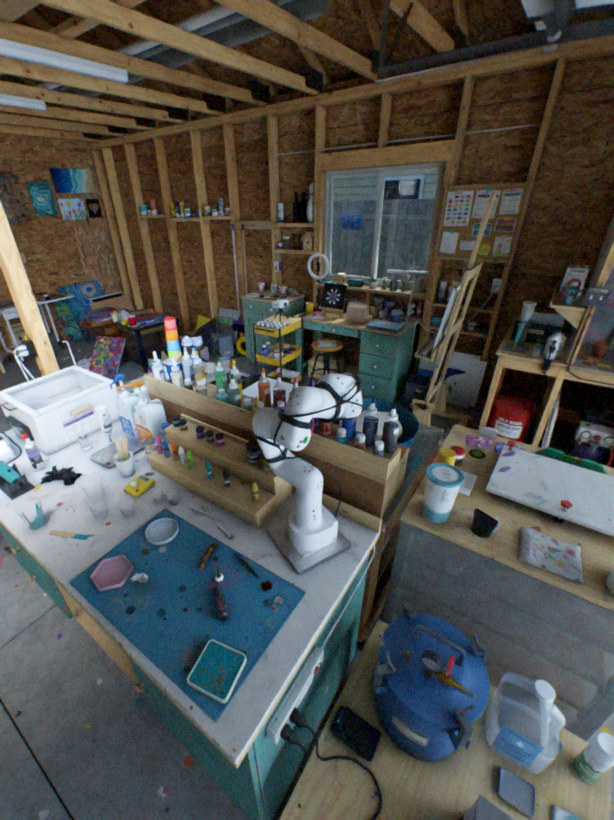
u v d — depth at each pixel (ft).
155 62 9.241
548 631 3.944
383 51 6.072
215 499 4.431
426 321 11.983
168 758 4.626
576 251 9.442
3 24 6.600
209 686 2.752
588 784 3.138
